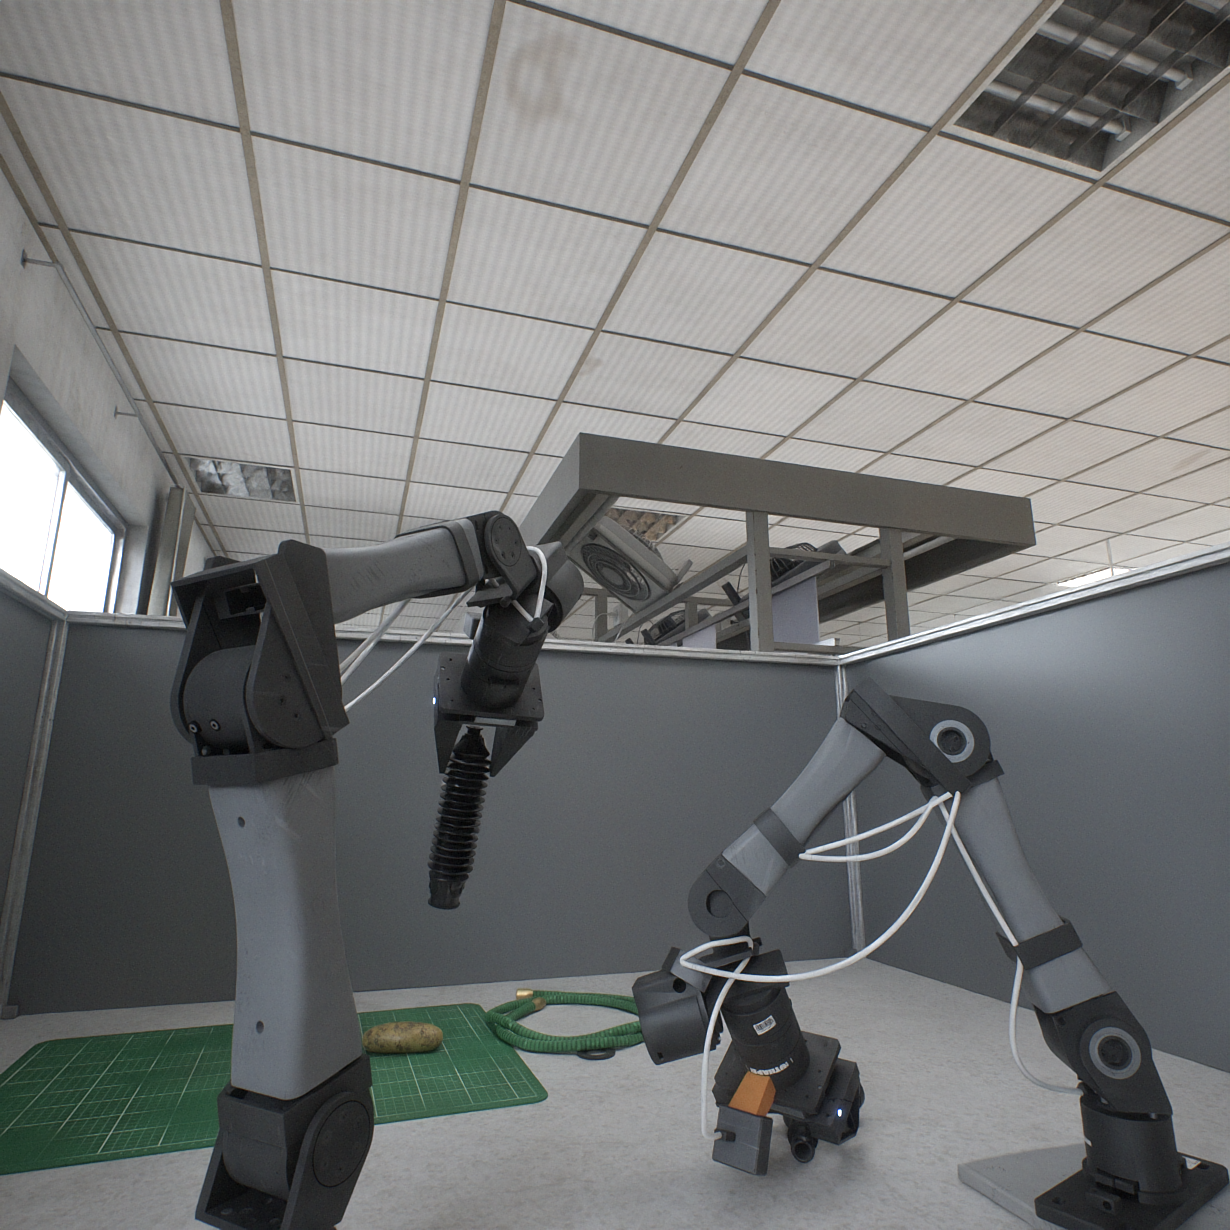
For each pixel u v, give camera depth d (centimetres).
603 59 195.9
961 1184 67.9
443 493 476.0
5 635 115.7
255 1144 45.1
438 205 244.5
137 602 403.1
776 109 210.6
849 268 273.9
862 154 225.3
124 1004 125.2
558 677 158.7
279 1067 45.0
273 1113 44.2
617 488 203.4
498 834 148.4
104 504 371.0
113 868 128.7
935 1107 84.8
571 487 207.5
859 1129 79.2
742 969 69.8
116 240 259.9
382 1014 120.5
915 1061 99.6
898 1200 65.2
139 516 398.4
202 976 129.2
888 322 304.7
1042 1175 66.7
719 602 372.1
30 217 248.7
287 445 411.0
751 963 71.6
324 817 48.4
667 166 229.4
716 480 213.5
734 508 214.2
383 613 784.4
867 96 206.6
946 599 732.2
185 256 267.5
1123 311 298.1
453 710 73.9
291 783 46.6
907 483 234.5
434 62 196.9
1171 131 217.6
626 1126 80.0
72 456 325.8
